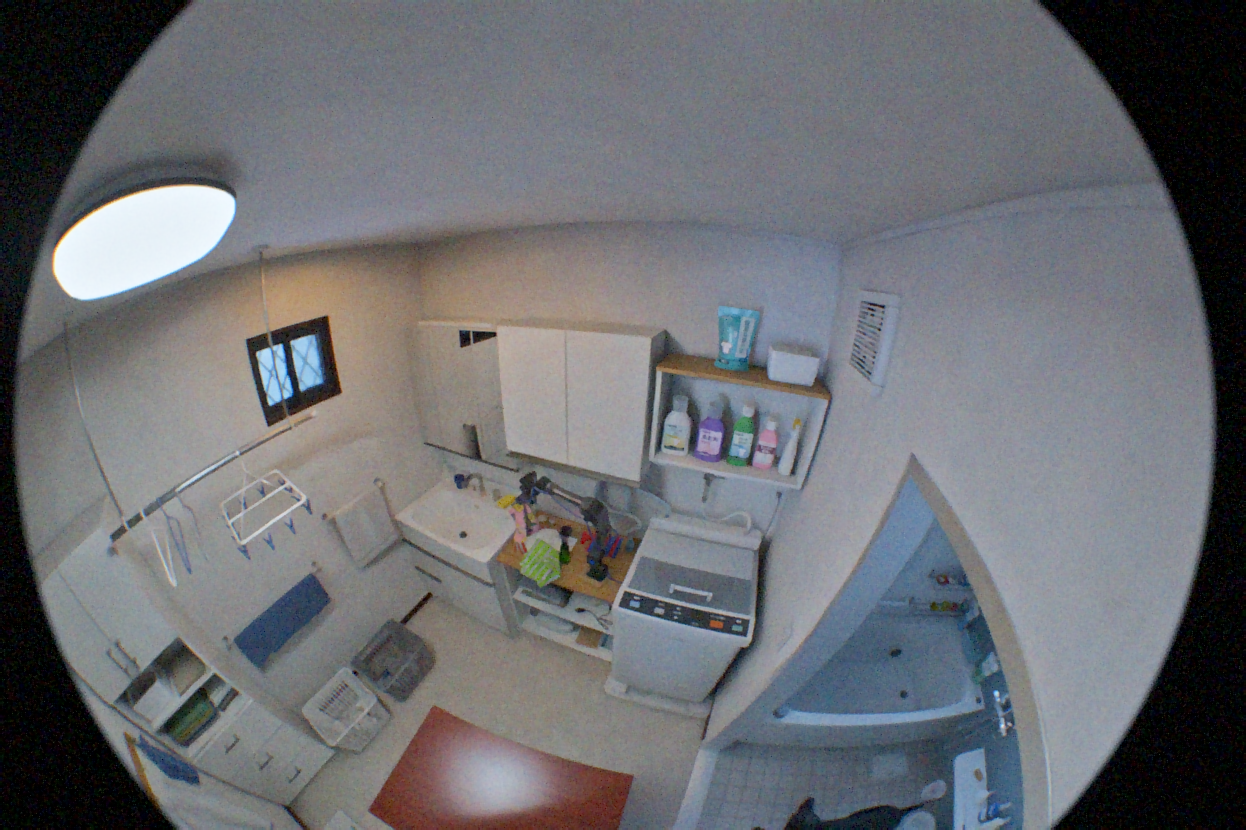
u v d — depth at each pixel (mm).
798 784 963
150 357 411
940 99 102
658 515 1649
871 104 164
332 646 1294
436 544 1732
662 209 944
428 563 1898
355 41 88
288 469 1126
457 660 1739
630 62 192
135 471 363
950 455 364
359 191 472
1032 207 133
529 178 604
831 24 85
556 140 397
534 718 1457
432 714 794
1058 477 140
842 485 829
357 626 1501
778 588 1192
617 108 293
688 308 1315
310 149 229
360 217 694
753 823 801
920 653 1381
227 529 794
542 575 1559
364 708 1196
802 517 1154
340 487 1432
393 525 1726
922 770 705
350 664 1276
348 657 1393
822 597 740
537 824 498
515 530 1834
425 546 1805
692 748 1299
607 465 1452
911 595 1399
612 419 1355
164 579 422
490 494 2108
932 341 444
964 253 315
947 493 354
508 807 539
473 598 1858
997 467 249
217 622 638
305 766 628
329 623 1304
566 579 1584
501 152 429
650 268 1300
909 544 521
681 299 1310
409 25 96
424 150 361
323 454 1318
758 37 128
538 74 209
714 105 261
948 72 67
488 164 483
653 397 1378
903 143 206
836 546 760
